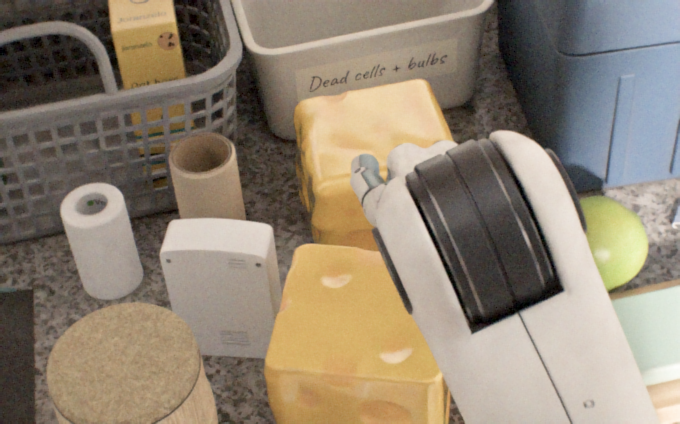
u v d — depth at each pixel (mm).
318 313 733
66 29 814
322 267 760
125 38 864
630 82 856
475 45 971
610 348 465
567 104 868
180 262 783
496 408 464
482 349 469
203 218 793
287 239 921
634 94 868
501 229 454
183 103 912
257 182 968
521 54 965
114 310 690
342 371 703
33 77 1083
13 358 851
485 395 466
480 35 968
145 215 943
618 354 467
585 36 827
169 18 866
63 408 645
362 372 700
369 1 1063
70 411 642
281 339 721
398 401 708
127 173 906
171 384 650
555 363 461
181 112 917
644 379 775
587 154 905
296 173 922
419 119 856
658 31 832
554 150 909
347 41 927
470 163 465
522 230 454
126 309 690
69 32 815
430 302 464
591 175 921
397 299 737
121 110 860
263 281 787
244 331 824
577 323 466
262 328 819
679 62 852
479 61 1060
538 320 469
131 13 873
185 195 844
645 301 812
